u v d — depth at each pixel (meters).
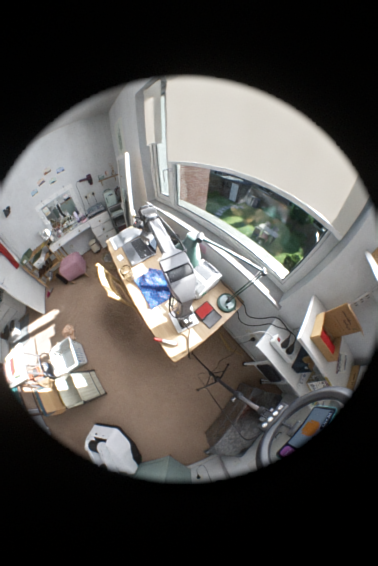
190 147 0.429
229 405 0.784
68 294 1.544
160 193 1.137
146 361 1.130
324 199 0.161
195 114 0.234
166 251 0.344
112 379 0.964
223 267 0.829
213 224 0.832
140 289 0.798
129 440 0.455
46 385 0.481
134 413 0.751
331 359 0.149
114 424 0.605
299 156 0.138
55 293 1.537
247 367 1.059
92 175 1.181
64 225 1.342
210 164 0.439
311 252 0.347
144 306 0.735
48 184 0.733
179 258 0.343
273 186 0.294
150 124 0.417
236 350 1.187
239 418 0.526
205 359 1.151
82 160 0.869
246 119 0.149
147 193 1.141
